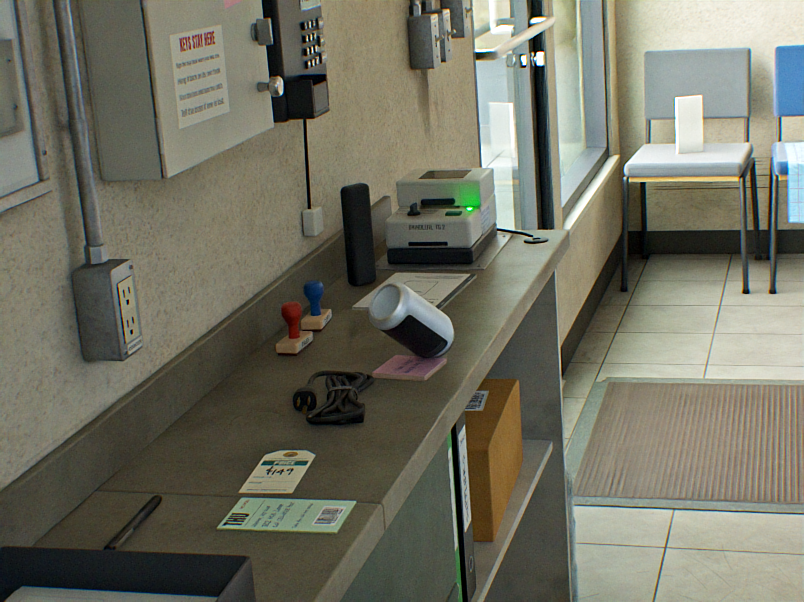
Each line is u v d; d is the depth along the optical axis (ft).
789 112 18.074
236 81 5.897
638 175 17.518
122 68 5.206
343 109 8.085
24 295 4.845
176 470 5.360
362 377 6.092
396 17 9.090
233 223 6.573
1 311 4.709
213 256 6.357
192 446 5.586
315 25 7.180
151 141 5.256
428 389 6.022
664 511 11.658
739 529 11.241
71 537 4.850
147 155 5.276
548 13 14.184
